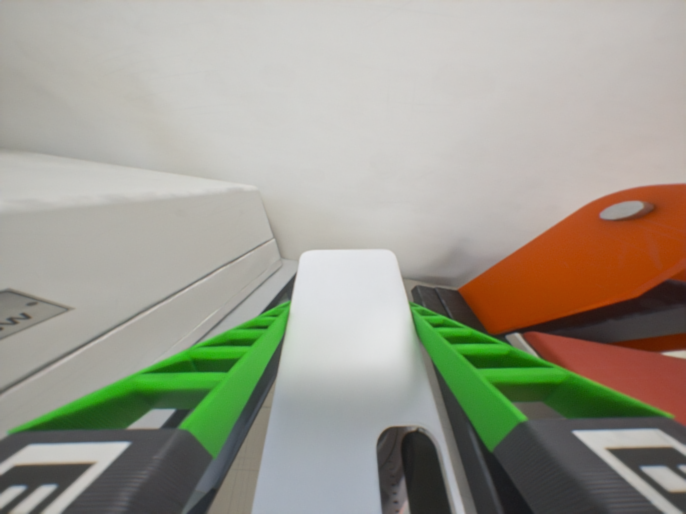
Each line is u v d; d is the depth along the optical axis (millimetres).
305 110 189
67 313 91
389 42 144
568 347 101
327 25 142
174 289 144
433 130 185
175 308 150
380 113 181
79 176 125
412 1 127
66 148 276
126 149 261
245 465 122
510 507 100
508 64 143
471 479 119
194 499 423
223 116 206
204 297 178
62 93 213
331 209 289
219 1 141
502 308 210
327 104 182
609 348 104
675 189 114
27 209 72
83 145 267
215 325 219
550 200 223
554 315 159
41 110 234
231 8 143
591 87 146
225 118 207
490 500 105
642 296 143
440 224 279
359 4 132
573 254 157
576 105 155
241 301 262
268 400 157
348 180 245
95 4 152
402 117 181
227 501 108
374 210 278
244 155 239
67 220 83
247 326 65
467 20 130
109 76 192
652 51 128
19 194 75
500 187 220
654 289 138
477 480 115
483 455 119
